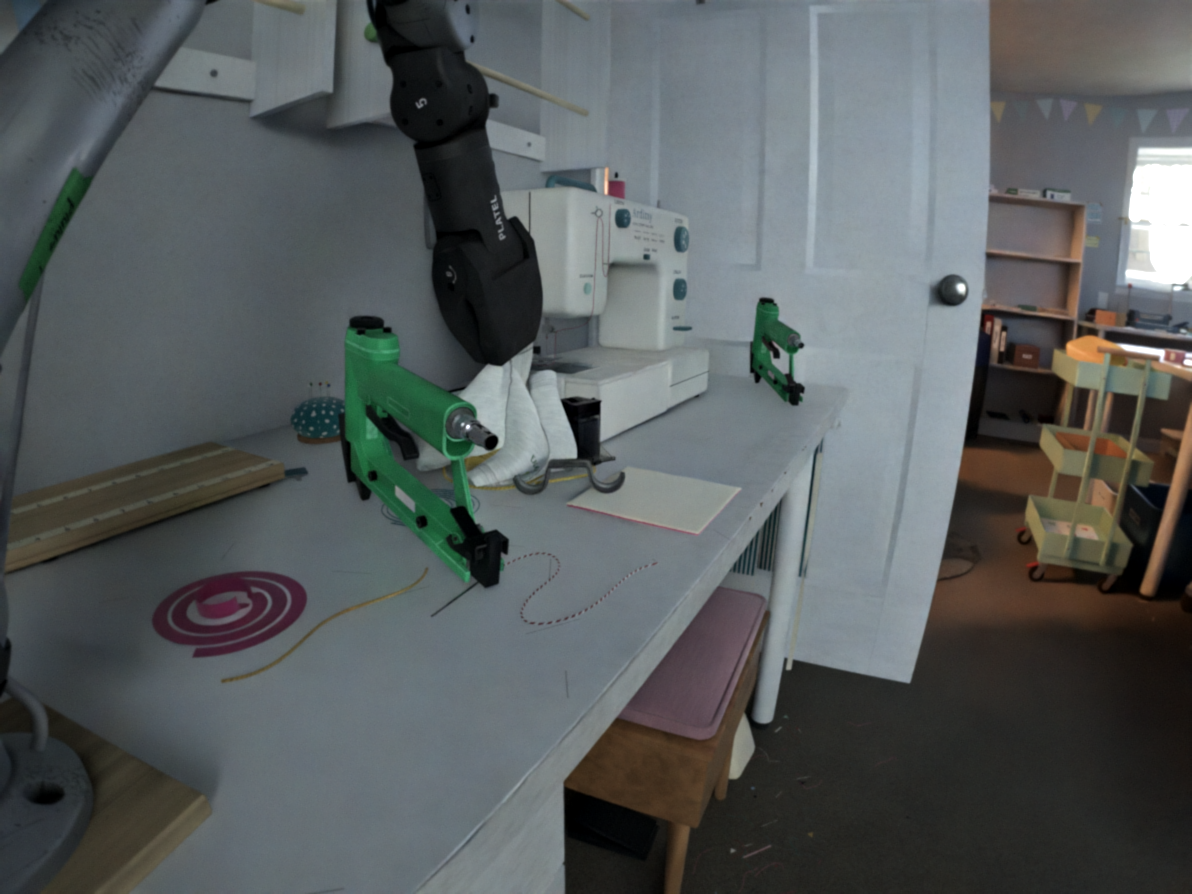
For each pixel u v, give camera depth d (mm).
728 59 1250
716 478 612
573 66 1123
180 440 662
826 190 1239
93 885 150
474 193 508
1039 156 3528
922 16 1045
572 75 1129
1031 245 3710
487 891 254
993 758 1122
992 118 3619
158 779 197
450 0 408
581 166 1170
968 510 2557
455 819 213
